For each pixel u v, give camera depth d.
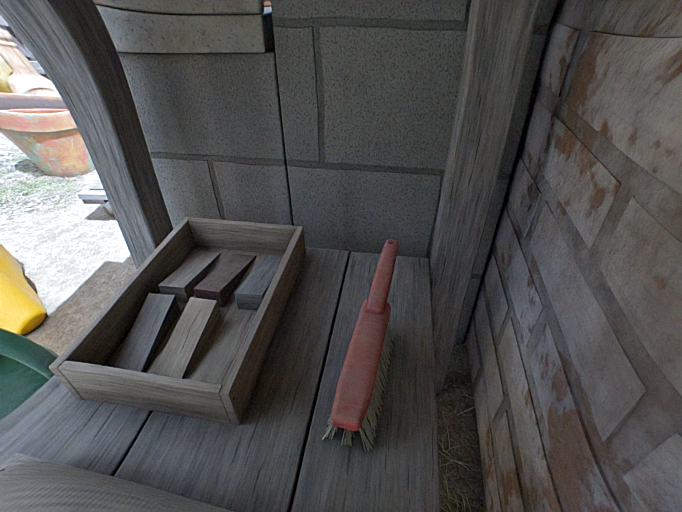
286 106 0.582
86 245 1.164
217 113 0.603
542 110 0.498
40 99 1.567
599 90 0.351
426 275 0.591
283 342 0.482
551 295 0.428
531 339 0.481
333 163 0.628
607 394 0.298
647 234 0.269
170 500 0.284
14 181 1.503
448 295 0.599
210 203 0.712
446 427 0.687
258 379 0.439
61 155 1.480
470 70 0.402
